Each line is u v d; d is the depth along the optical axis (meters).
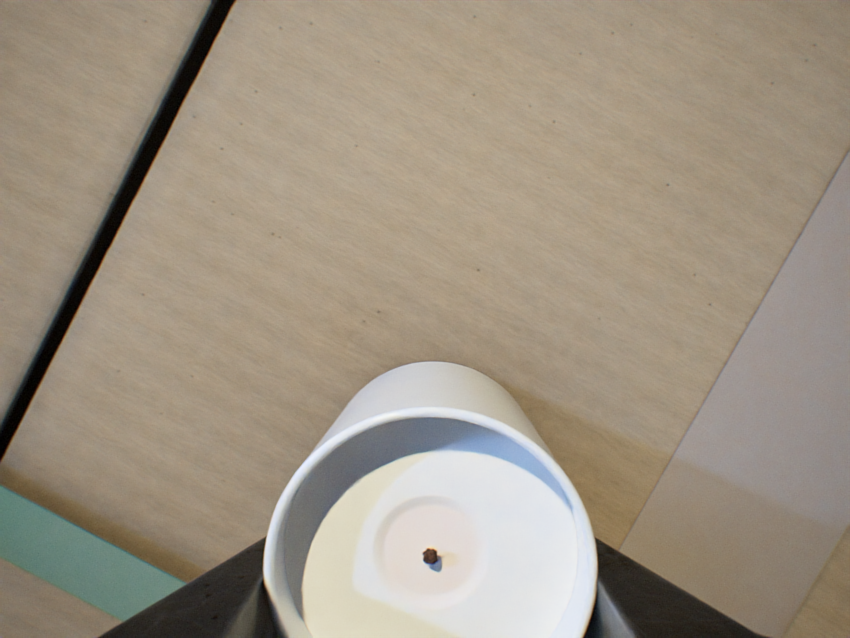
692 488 0.162
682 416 0.161
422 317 0.161
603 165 0.158
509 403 0.132
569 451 0.162
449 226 0.159
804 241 0.158
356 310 0.161
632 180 0.158
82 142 0.159
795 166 0.157
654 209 0.159
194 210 0.160
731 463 0.161
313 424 0.163
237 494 0.164
